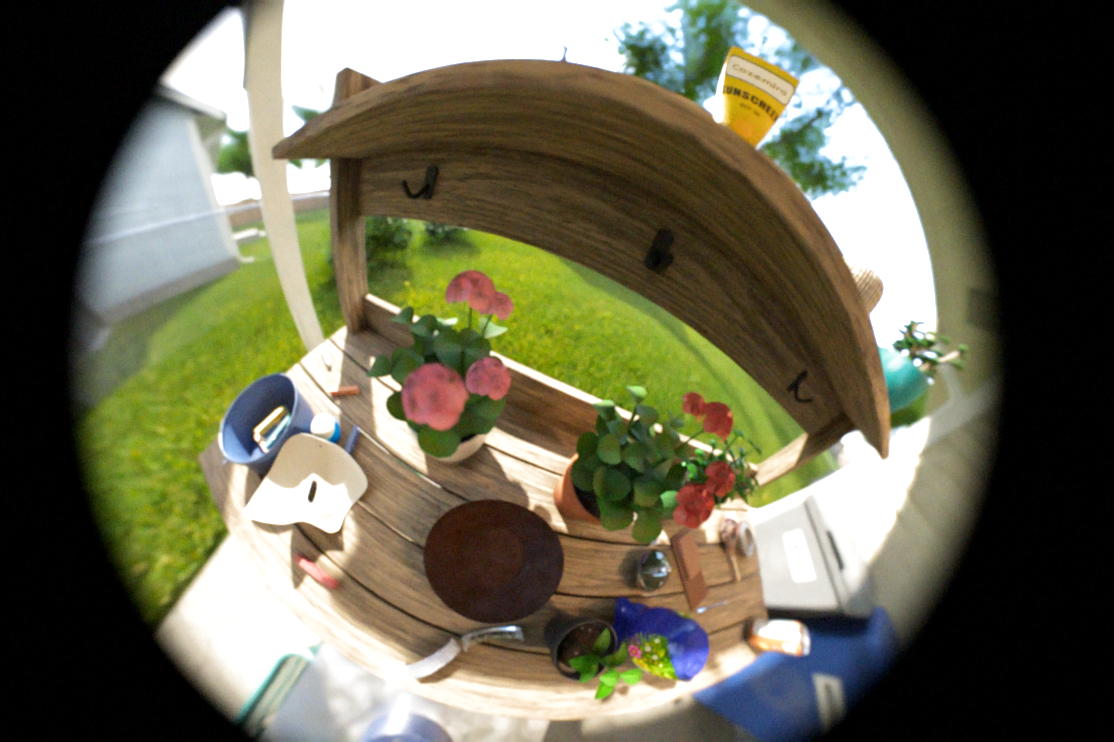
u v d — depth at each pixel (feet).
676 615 0.315
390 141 0.365
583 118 0.191
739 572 0.580
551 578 0.561
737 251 0.428
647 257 0.635
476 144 0.472
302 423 0.585
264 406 0.526
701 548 0.787
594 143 0.287
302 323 1.533
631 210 0.557
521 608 0.431
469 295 0.455
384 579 0.397
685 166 0.202
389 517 0.625
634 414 0.786
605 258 0.704
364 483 0.648
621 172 0.418
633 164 0.320
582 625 0.362
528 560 0.679
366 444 0.823
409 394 0.315
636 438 0.773
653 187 0.412
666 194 0.408
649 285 0.707
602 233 0.648
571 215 0.637
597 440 0.712
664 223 0.541
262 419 0.497
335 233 0.729
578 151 0.374
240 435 0.324
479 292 0.471
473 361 0.751
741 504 1.103
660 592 0.569
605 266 0.723
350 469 0.645
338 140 0.238
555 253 0.749
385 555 0.482
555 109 0.182
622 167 0.374
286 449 0.433
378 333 1.407
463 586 0.489
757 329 0.590
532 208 0.654
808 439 0.706
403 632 0.251
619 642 0.331
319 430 0.637
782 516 1.297
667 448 0.563
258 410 0.480
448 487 0.860
